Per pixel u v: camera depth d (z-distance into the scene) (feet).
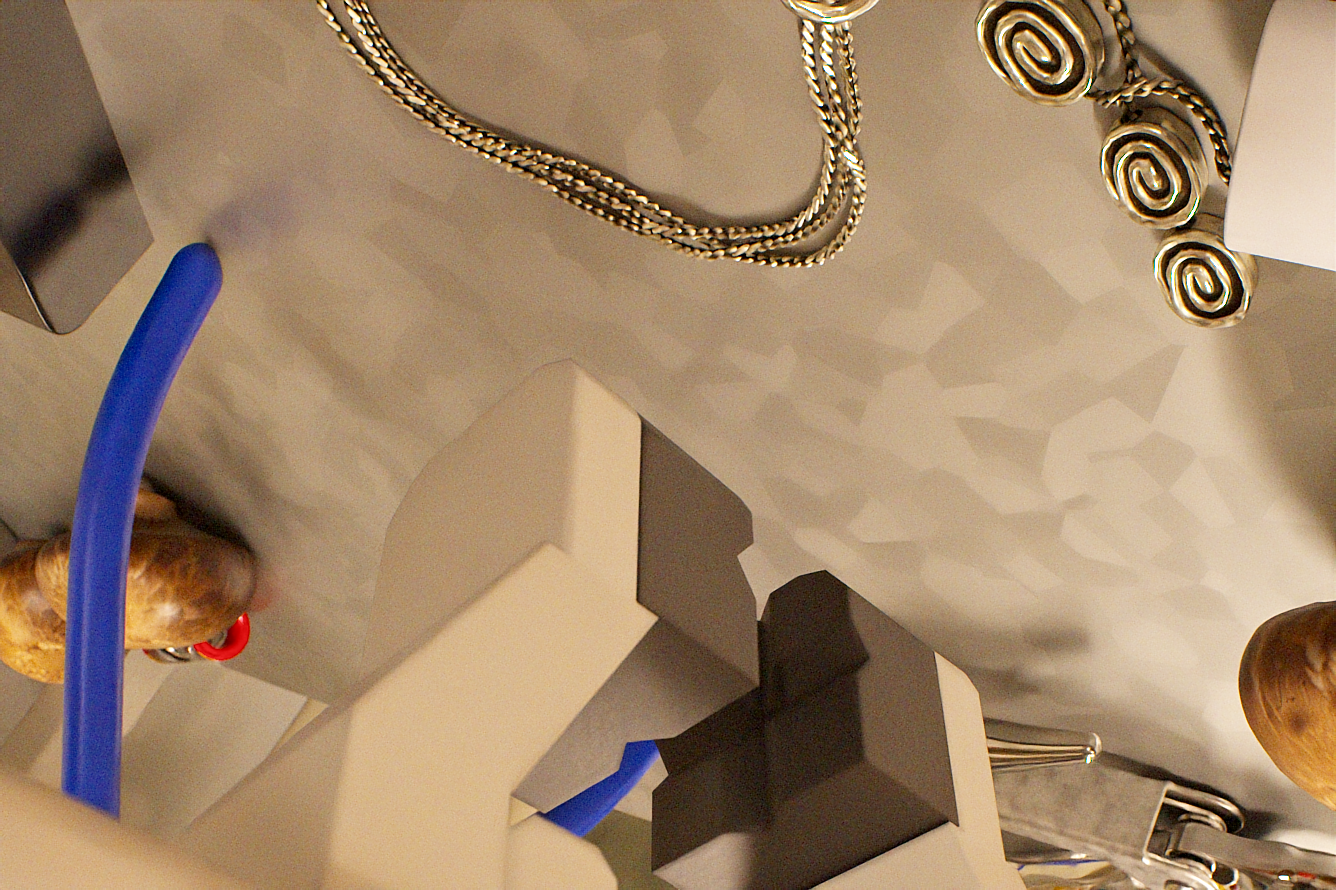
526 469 0.255
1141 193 0.443
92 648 0.700
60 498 1.183
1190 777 0.732
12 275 0.690
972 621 0.710
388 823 0.171
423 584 0.266
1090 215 0.474
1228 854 0.717
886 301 0.555
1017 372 0.553
